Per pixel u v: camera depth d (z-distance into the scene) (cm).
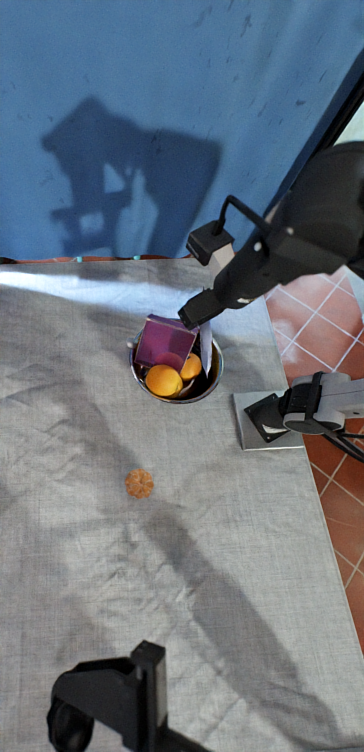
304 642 46.9
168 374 48.9
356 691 44.9
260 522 52.8
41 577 49.4
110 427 58.3
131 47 37.2
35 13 34.3
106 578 49.5
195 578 49.7
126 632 47.0
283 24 36.1
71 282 70.2
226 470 55.8
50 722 23.5
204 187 55.3
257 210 62.0
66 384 61.3
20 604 48.1
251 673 45.5
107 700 20.2
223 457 56.6
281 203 22.1
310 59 38.8
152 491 54.3
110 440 57.4
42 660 45.7
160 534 51.9
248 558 50.8
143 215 61.9
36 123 45.1
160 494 54.2
